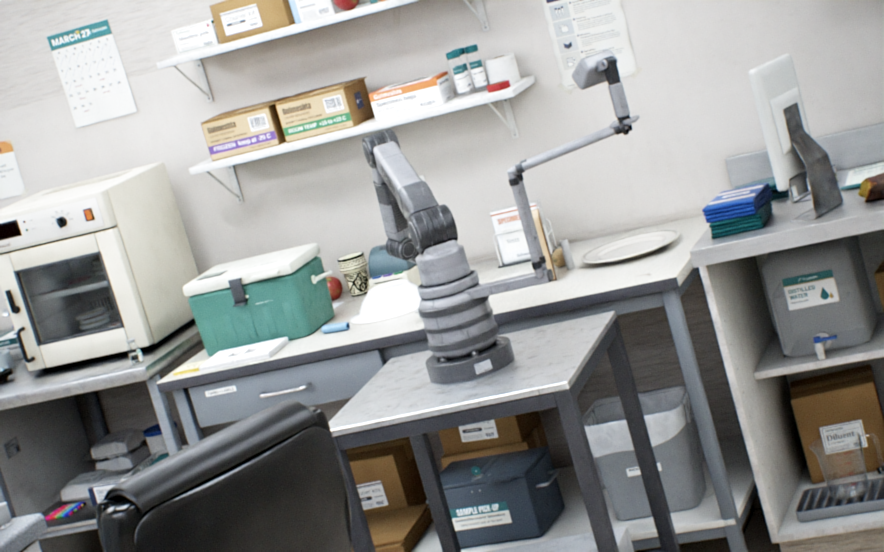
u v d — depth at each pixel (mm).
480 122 5768
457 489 5409
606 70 4469
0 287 6376
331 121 5675
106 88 6088
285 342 5473
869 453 5441
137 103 6073
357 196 5938
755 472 5151
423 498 5938
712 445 5071
